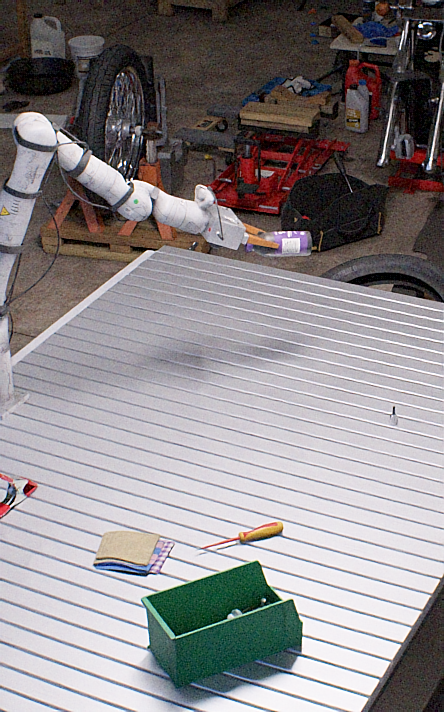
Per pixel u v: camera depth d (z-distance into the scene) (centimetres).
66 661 268.7
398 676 339.2
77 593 287.4
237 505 317.1
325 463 333.0
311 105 682.2
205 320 393.4
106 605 284.4
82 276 577.3
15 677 263.7
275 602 282.4
